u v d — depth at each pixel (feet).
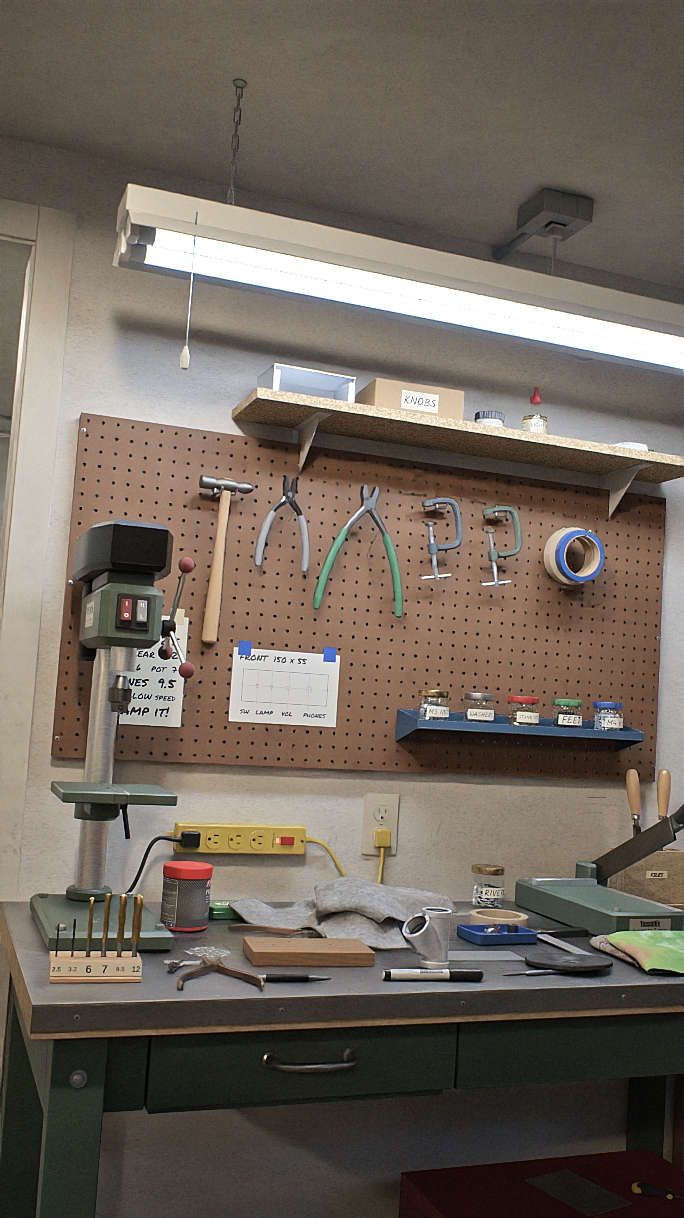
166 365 6.564
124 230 5.425
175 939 5.379
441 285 5.626
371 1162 6.718
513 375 7.382
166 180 6.630
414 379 7.126
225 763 6.469
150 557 5.294
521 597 7.216
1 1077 5.980
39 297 6.293
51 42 5.352
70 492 6.326
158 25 5.164
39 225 6.317
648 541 7.585
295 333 6.860
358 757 6.758
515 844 7.184
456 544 6.949
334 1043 4.765
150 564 5.292
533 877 7.216
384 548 6.899
